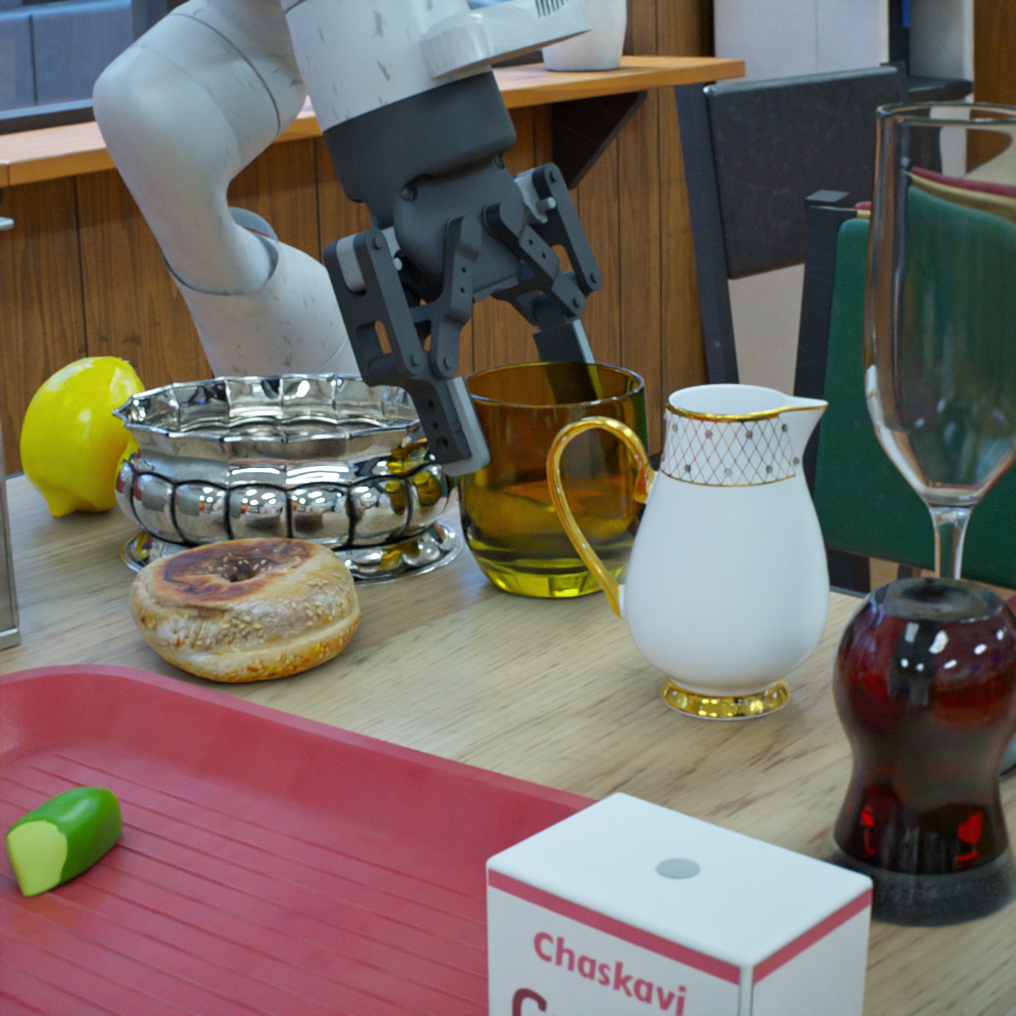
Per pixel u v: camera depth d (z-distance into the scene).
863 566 1.350
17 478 1.026
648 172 3.247
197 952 0.546
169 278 2.572
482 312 3.012
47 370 2.457
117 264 2.508
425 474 0.851
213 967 0.537
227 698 0.680
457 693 0.728
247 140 1.069
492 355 3.044
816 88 2.128
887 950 0.532
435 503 0.854
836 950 0.352
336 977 0.530
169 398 0.923
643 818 0.387
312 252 2.743
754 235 2.061
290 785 0.642
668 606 0.678
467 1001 0.515
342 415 0.935
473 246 0.804
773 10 3.152
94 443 0.930
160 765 0.669
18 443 2.444
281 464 0.836
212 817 0.629
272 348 1.189
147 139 1.049
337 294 0.785
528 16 0.767
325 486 0.835
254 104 1.062
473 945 0.543
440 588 0.839
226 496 0.840
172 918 0.565
